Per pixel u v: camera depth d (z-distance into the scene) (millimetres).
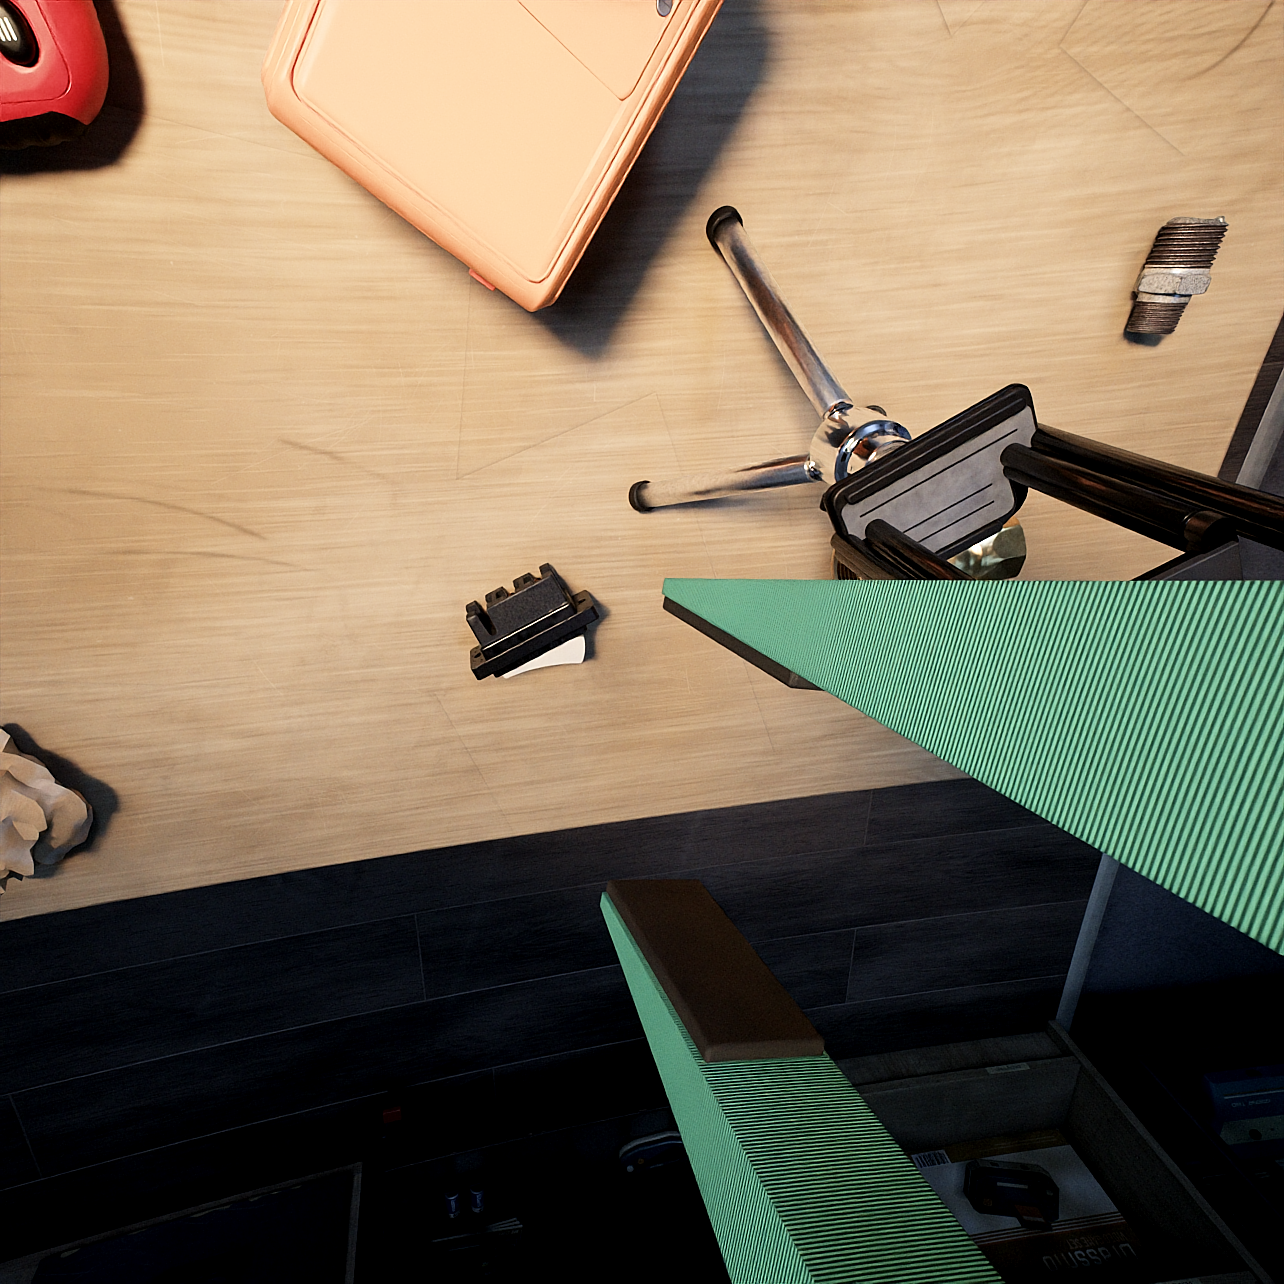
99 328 308
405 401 336
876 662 69
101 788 386
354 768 406
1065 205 354
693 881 124
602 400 350
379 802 418
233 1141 1551
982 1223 1704
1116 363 389
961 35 321
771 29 308
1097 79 337
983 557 383
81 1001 1355
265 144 294
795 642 80
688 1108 93
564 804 441
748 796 462
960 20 319
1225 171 362
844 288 350
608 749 430
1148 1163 1659
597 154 245
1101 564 436
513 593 368
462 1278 1569
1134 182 356
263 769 397
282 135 294
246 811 405
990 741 58
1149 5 330
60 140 275
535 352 337
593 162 246
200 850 410
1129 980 1841
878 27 314
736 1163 83
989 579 391
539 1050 1615
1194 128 352
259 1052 1475
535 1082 1651
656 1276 1703
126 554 343
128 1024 1393
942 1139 1813
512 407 344
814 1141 85
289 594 362
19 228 293
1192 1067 1748
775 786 463
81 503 332
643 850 1450
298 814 412
